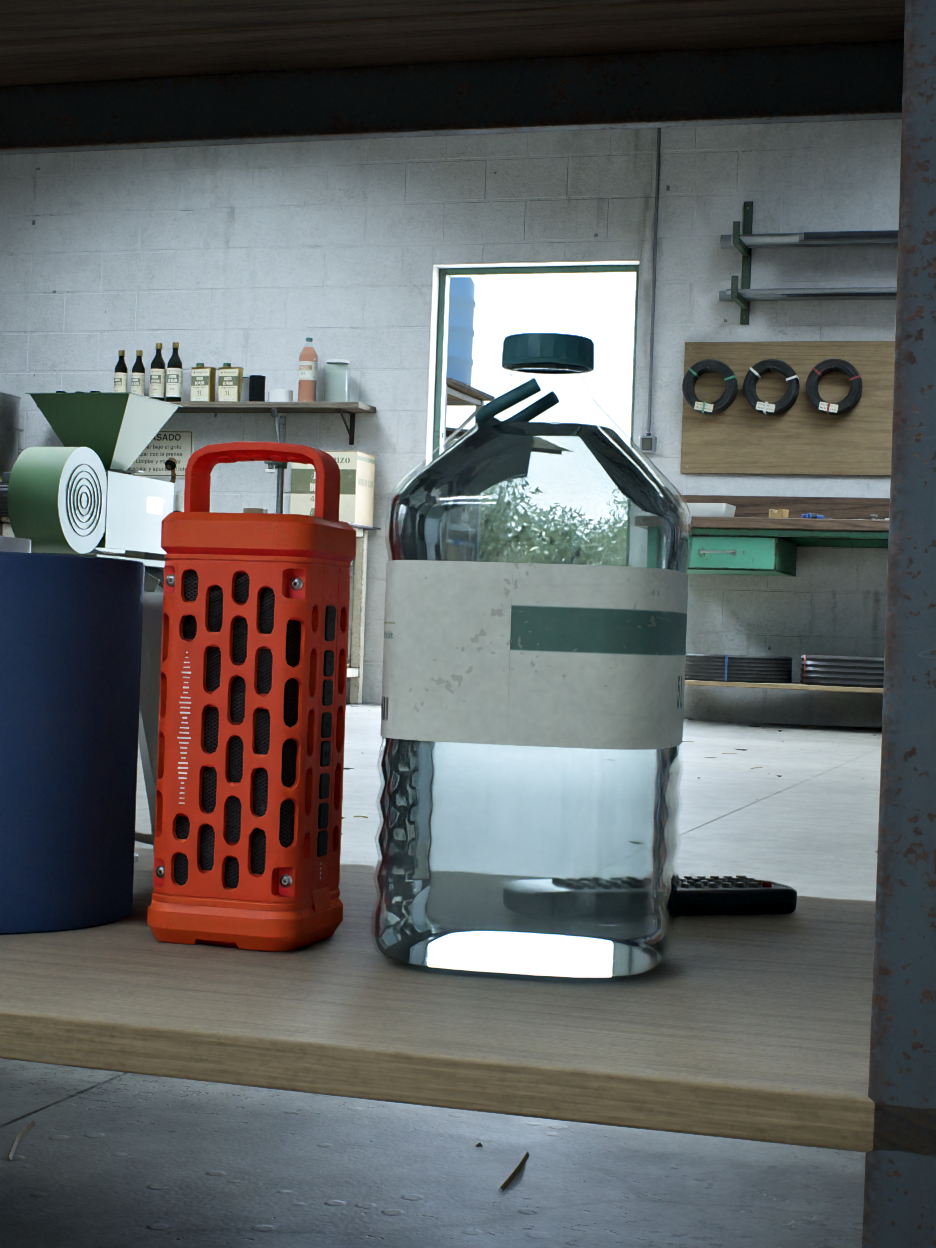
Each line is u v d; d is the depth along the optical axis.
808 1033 0.908
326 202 9.778
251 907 1.082
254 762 1.083
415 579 1.034
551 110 1.438
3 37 1.436
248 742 1.085
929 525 0.778
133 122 1.535
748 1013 0.952
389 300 9.675
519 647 1.016
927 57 0.781
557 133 9.442
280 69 1.498
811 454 9.052
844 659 8.368
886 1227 0.779
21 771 1.109
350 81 1.483
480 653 1.020
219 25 1.392
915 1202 0.776
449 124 1.460
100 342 10.128
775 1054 0.859
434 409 9.695
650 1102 0.807
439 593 1.027
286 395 9.612
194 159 9.988
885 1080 0.780
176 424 9.996
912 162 0.782
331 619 1.118
